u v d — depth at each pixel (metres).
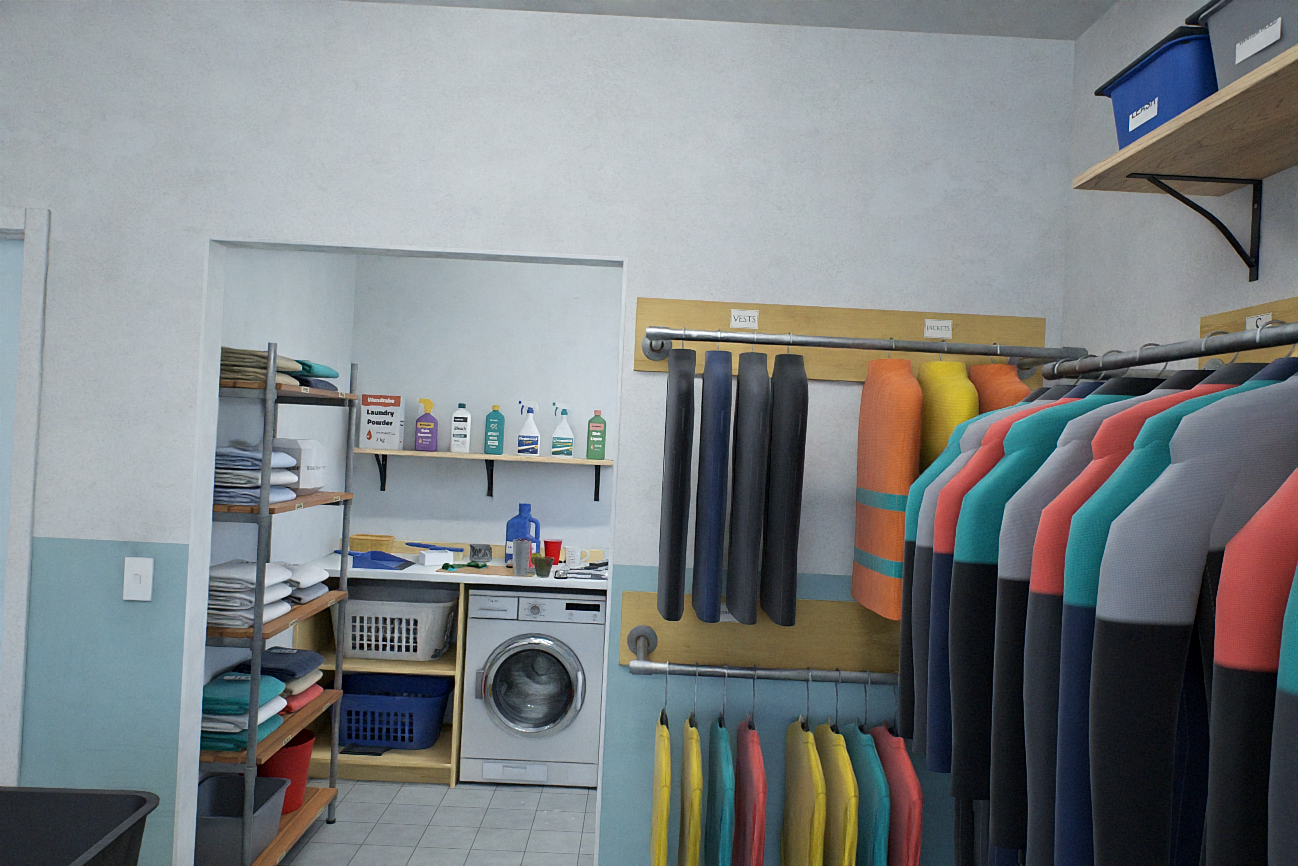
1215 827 0.841
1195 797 1.137
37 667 2.649
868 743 2.270
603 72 2.680
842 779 2.178
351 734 4.544
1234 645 0.836
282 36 2.670
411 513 4.857
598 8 2.641
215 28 2.668
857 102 2.687
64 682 2.650
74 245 2.659
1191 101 1.667
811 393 2.680
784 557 2.188
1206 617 1.054
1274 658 0.829
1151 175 1.827
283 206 2.666
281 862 3.426
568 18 2.680
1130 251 2.325
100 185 2.661
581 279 4.875
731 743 2.670
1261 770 0.826
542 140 2.676
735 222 2.681
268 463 2.950
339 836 3.665
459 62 2.675
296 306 4.068
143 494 2.656
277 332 3.873
